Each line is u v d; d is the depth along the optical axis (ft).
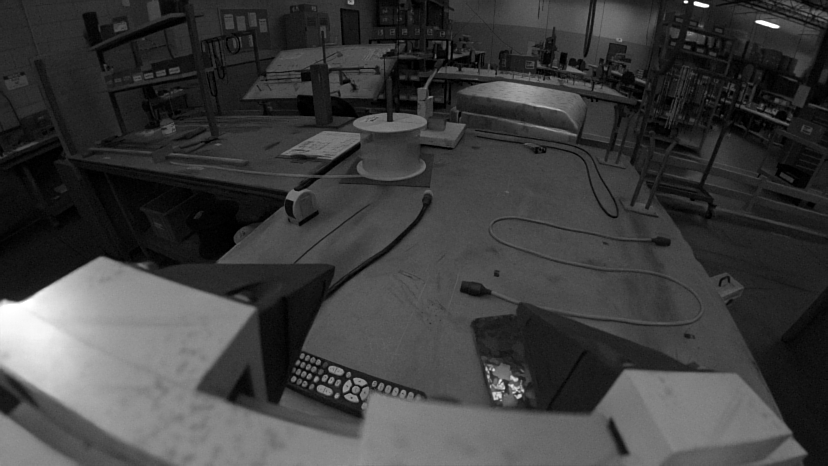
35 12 5.744
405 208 2.272
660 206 2.385
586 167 3.037
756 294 4.957
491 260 1.783
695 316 1.340
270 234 1.985
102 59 4.056
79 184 4.534
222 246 4.845
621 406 0.169
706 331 1.249
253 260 1.755
